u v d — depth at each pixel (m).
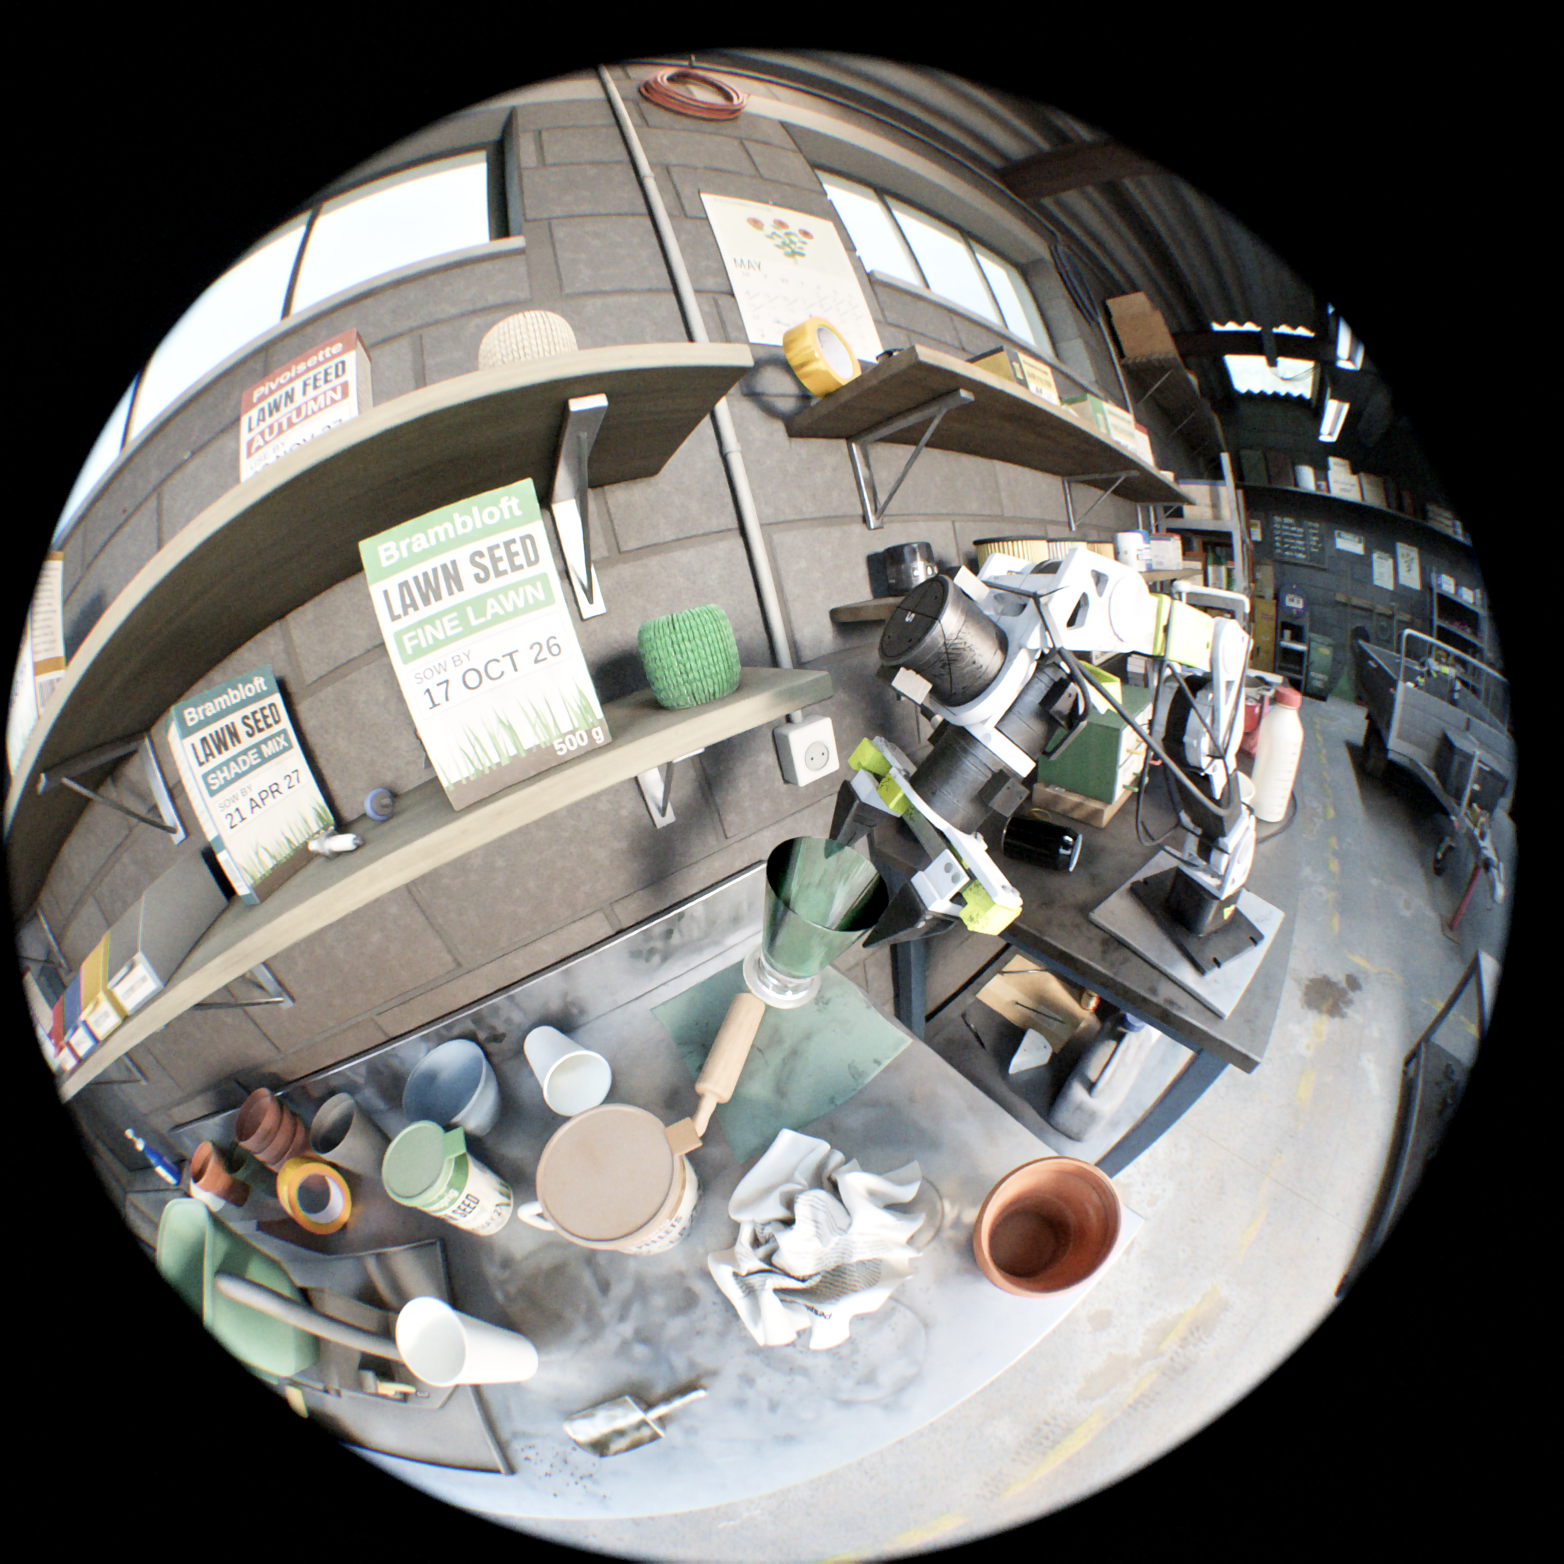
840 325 0.432
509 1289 0.228
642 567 0.460
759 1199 0.285
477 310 0.231
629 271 0.284
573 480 0.332
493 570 0.219
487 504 0.203
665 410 0.265
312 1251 0.165
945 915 0.236
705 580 0.500
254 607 0.203
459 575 0.209
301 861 0.267
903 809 0.276
